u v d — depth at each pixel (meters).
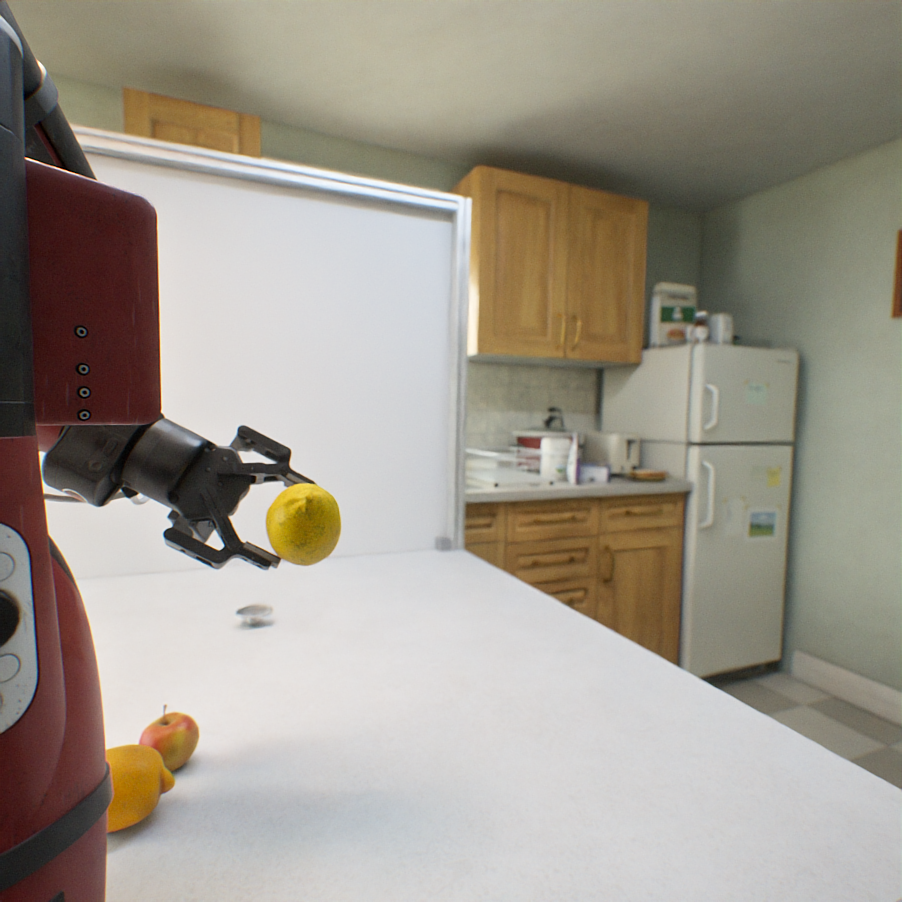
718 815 0.588
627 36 1.617
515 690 0.843
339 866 0.513
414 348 1.644
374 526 1.636
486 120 2.084
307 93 1.930
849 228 2.345
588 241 2.356
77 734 0.338
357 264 1.562
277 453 0.587
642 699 0.824
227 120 1.774
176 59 1.760
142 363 0.403
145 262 0.401
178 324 1.401
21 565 0.304
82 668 0.357
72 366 0.366
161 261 1.377
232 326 1.449
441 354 1.679
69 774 0.326
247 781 0.628
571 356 2.358
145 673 0.880
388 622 1.107
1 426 0.296
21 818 0.298
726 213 2.880
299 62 1.761
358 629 1.069
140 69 1.816
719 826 0.572
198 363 1.425
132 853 0.525
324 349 1.544
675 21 1.555
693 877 0.508
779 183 2.604
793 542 2.579
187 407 1.422
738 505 2.368
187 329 1.410
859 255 2.311
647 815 0.585
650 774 0.652
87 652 0.369
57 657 0.327
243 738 0.709
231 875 0.502
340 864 0.515
